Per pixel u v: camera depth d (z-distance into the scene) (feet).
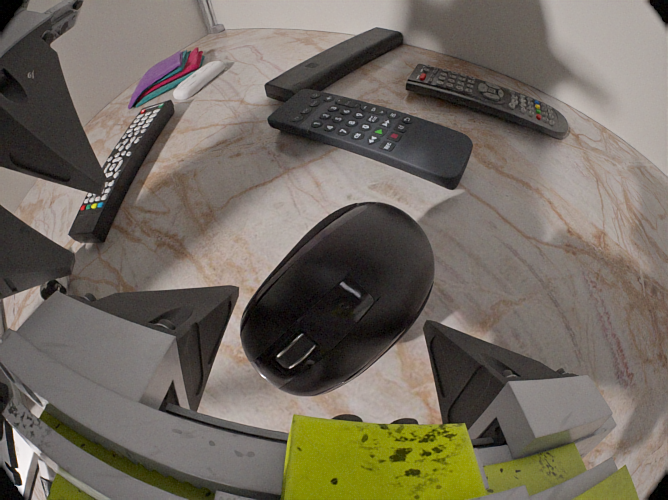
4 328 0.611
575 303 0.511
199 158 0.857
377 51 1.053
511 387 0.212
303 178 0.756
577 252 0.569
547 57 0.785
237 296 0.405
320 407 0.484
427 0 0.902
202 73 1.111
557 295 0.528
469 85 0.824
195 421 0.185
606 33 0.502
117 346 0.165
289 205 0.716
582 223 0.606
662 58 0.348
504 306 0.536
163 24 1.330
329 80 0.957
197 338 0.255
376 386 0.494
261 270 0.635
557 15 0.607
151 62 1.444
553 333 0.490
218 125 0.939
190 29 1.524
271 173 0.779
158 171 0.860
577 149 0.743
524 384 0.216
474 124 0.816
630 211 0.603
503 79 0.967
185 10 1.386
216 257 0.663
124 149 0.860
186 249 0.685
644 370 0.382
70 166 0.192
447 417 0.298
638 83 0.534
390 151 0.679
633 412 0.341
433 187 0.701
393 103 0.894
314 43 1.236
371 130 0.725
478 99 0.801
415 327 0.541
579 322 0.488
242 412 0.487
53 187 0.988
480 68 1.015
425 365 0.503
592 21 0.512
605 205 0.624
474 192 0.683
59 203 0.902
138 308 0.231
